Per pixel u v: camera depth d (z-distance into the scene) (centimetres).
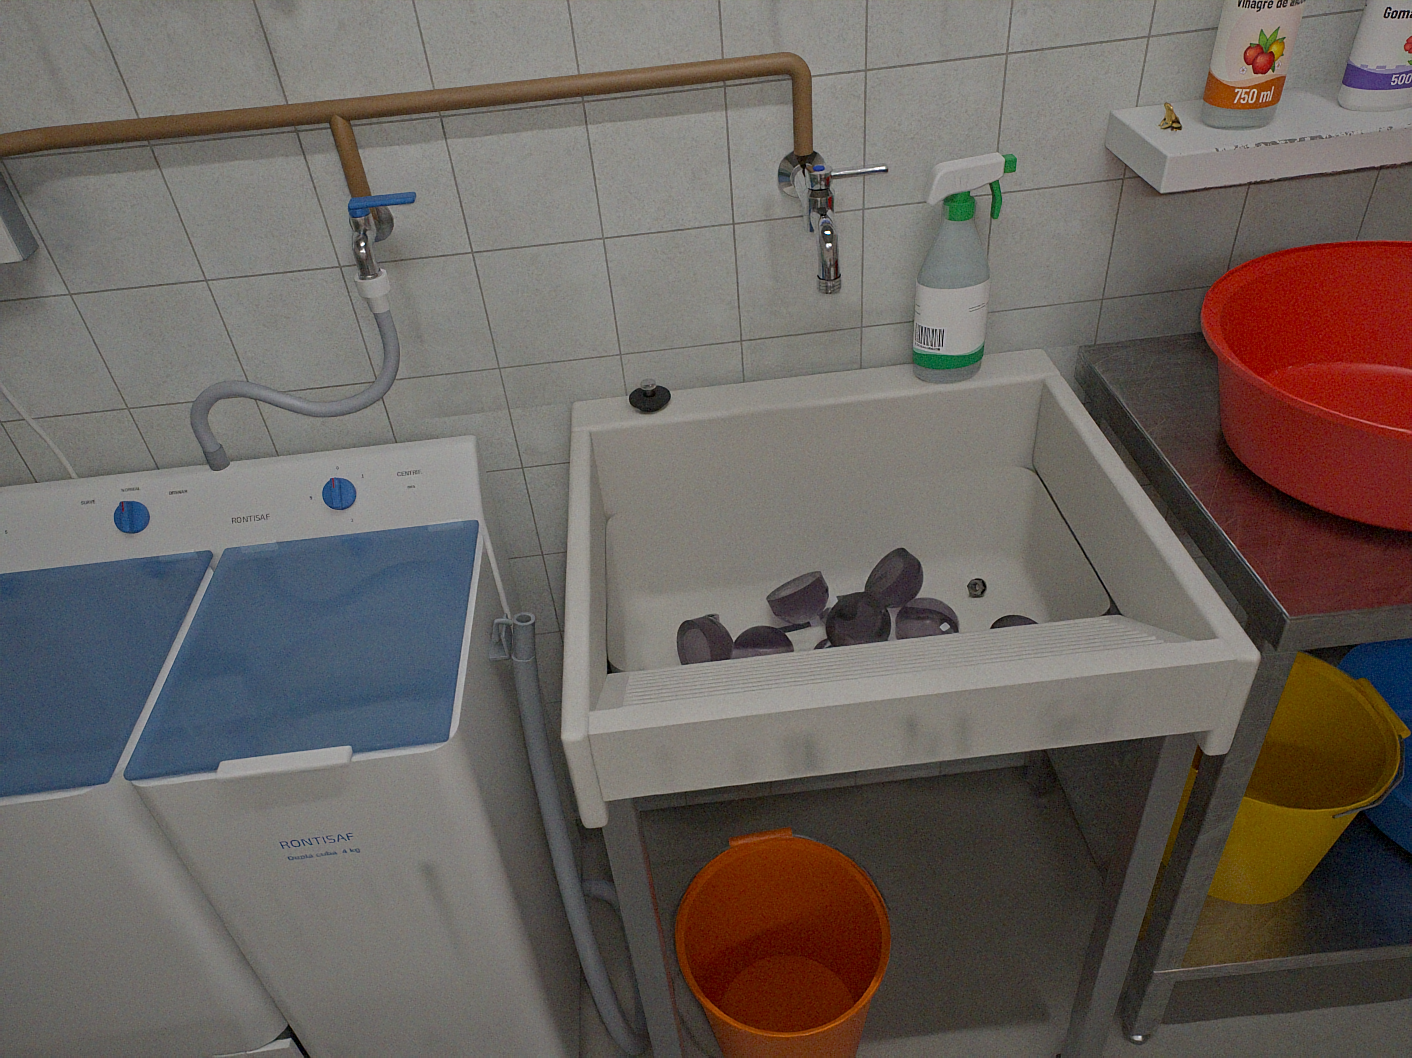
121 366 124.5
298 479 122.8
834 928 153.0
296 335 123.9
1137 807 107.9
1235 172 105.6
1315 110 109.7
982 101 113.9
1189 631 96.6
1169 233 125.3
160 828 104.3
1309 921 138.4
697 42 107.8
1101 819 152.6
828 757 92.3
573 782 91.9
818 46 109.0
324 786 98.8
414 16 104.3
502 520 142.9
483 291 122.4
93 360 123.8
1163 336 131.5
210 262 117.7
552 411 133.1
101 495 122.5
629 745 89.2
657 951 114.7
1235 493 106.0
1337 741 140.1
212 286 119.4
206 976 116.4
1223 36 103.9
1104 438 115.4
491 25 105.3
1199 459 110.9
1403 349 118.0
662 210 118.2
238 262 118.0
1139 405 119.8
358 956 116.5
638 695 98.8
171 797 97.9
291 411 119.1
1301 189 123.4
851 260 123.9
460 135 111.5
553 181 115.2
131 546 122.3
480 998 124.0
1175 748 100.4
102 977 114.5
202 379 126.4
